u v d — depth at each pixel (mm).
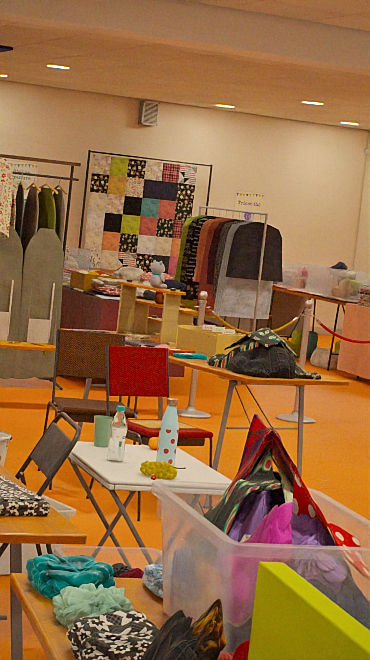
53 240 12068
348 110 17365
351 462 10197
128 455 5726
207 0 9224
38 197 12331
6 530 3840
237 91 16342
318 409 12783
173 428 5499
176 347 8890
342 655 1632
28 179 18909
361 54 9845
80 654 2787
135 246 19315
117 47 12852
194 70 14297
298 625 1766
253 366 8012
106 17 9147
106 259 19213
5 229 11767
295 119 20166
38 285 12054
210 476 5485
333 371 16045
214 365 8226
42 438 5654
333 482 9356
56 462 5289
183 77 15259
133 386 8070
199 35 9394
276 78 14186
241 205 20079
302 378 8105
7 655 5235
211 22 9414
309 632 1731
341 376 15630
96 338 8664
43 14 8994
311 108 17715
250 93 16424
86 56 14052
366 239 20559
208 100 18300
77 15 9076
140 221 19302
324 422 12022
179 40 9366
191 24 9365
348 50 9805
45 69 16182
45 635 2980
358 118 18558
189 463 5708
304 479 9351
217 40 9444
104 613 3009
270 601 1865
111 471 5353
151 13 9255
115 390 8002
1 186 11685
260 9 9372
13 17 9073
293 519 2909
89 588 3125
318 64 9910
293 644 1777
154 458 5728
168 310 9145
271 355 8048
